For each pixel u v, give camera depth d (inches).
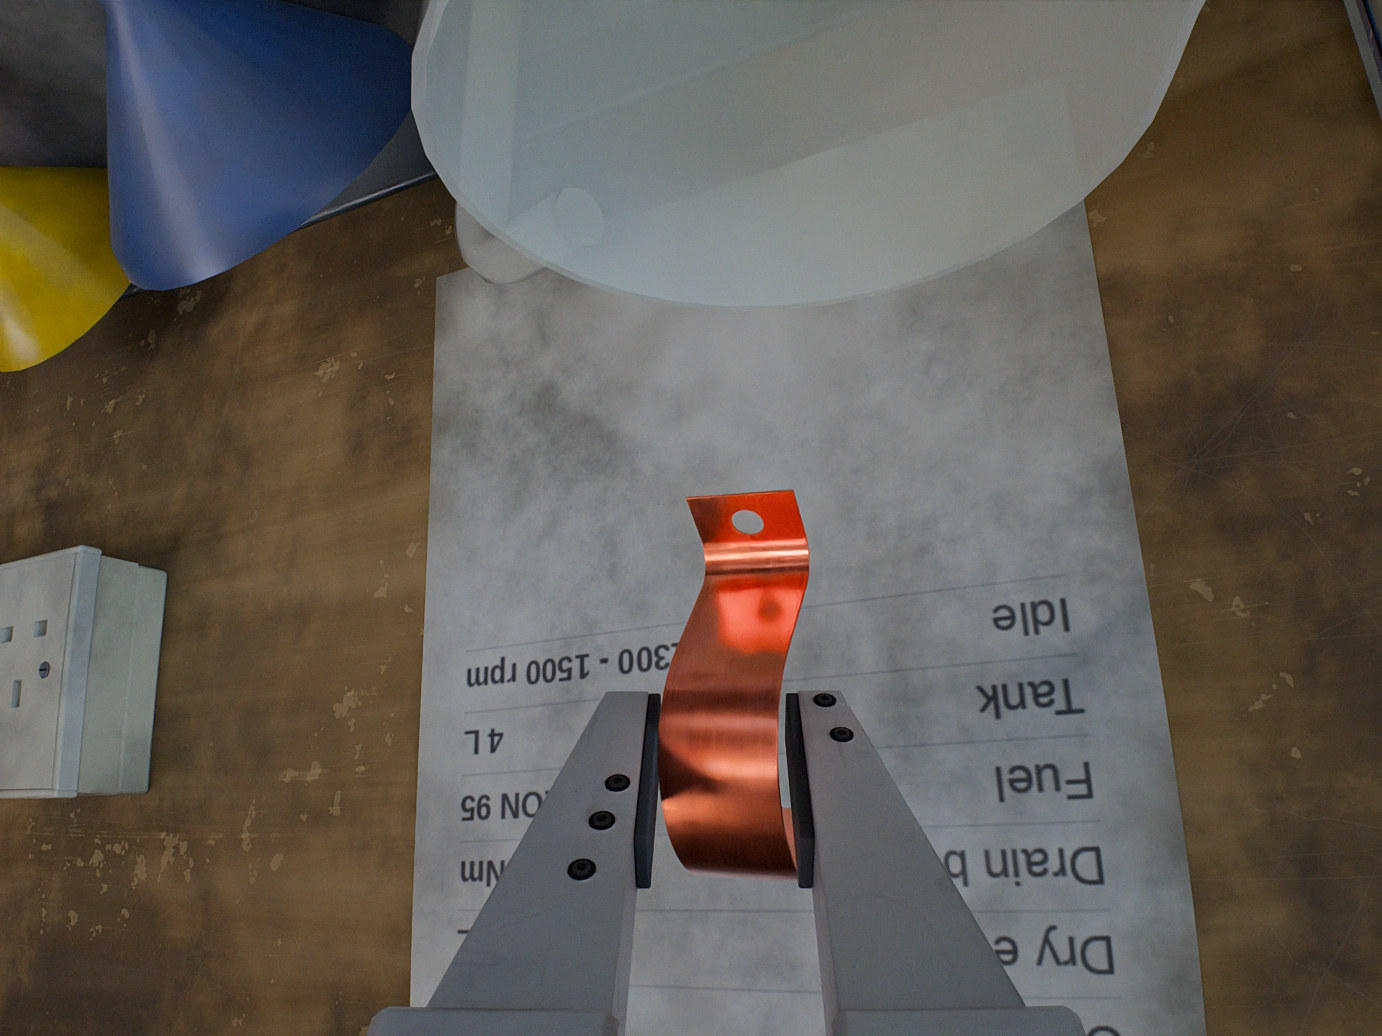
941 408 10.34
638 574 11.49
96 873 14.42
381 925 11.95
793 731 6.14
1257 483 8.90
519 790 11.52
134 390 16.63
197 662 14.42
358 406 14.17
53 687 13.41
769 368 11.36
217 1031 12.72
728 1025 9.84
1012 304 10.27
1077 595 9.34
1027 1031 4.10
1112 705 8.99
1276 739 8.37
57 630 13.65
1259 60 9.71
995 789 9.26
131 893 13.99
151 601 14.78
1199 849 8.44
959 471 10.10
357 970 11.96
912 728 9.72
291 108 10.94
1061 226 10.23
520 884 5.00
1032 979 8.76
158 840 13.97
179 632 14.74
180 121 10.79
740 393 11.45
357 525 13.65
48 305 14.08
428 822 11.98
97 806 14.72
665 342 12.08
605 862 5.13
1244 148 9.60
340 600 13.46
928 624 9.88
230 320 15.90
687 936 10.24
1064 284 10.08
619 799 5.56
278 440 14.74
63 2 12.42
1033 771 9.16
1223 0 10.01
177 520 15.34
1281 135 9.47
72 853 14.76
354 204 15.17
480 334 13.44
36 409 17.92
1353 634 8.29
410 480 13.41
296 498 14.29
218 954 13.00
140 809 14.28
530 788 11.47
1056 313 10.04
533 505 12.39
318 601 13.64
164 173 10.95
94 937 14.15
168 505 15.52
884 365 10.74
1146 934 8.45
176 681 14.53
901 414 10.52
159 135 10.86
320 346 14.81
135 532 15.74
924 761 9.60
